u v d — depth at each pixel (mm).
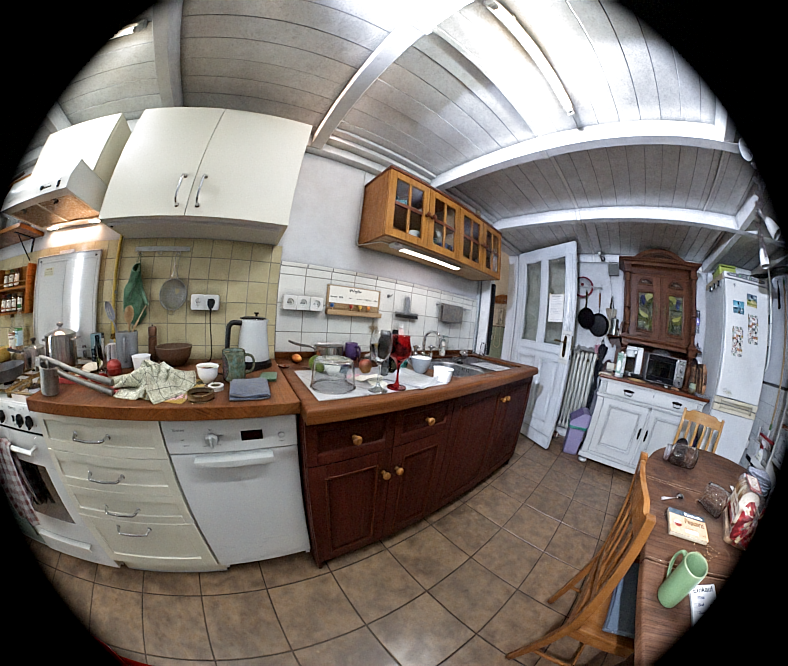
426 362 1098
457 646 354
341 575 734
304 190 1066
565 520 971
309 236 1145
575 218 1242
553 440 2135
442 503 1164
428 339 1769
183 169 479
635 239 1165
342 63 453
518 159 862
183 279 797
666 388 973
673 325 1014
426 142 1001
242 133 568
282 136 670
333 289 1266
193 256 806
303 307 1147
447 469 1103
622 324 1658
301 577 676
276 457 647
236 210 662
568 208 1263
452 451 1088
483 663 243
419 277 1637
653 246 1078
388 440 821
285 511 680
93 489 217
